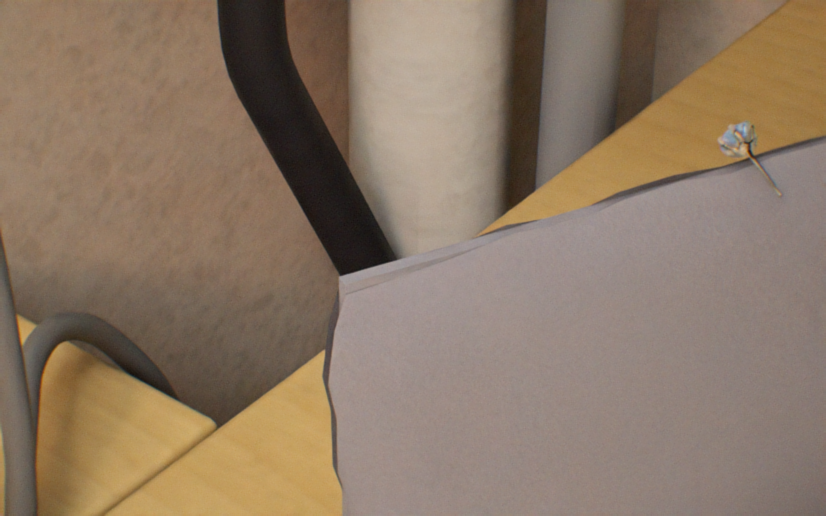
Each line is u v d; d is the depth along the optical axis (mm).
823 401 376
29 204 544
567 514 359
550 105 582
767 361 362
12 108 525
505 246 322
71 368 475
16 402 400
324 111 639
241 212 623
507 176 615
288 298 660
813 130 562
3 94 521
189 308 619
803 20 614
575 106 577
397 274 316
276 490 441
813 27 610
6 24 512
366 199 609
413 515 341
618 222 330
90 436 455
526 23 718
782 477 382
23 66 523
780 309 356
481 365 330
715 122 565
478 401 334
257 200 627
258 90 529
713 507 377
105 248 577
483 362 330
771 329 358
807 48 600
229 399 654
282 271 652
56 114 540
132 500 438
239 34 518
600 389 345
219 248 620
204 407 644
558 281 328
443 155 590
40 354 443
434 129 585
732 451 372
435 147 588
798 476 384
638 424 355
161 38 563
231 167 611
